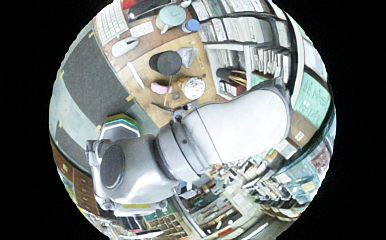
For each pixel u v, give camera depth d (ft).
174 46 1.131
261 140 0.246
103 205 0.772
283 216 1.372
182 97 1.670
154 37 0.925
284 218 1.202
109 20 0.371
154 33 0.889
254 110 0.228
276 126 0.222
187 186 0.431
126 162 0.232
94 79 2.102
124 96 3.144
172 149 0.242
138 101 1.307
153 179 0.224
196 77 1.165
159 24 0.736
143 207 1.479
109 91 2.698
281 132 0.227
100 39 0.513
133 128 3.197
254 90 0.241
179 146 0.254
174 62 0.807
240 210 5.420
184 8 0.723
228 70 1.417
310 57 0.195
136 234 0.704
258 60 0.822
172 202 7.641
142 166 0.224
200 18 0.853
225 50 1.223
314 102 0.383
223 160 0.303
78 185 1.732
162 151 0.254
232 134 0.254
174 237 4.662
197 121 0.281
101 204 0.754
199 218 12.612
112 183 0.189
